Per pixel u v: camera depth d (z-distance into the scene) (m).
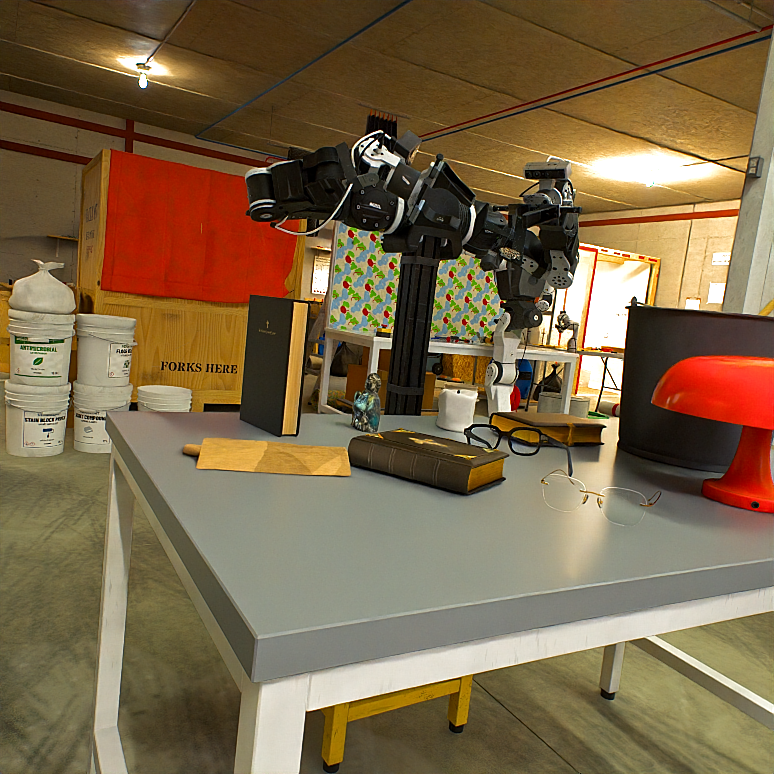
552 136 7.101
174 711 1.528
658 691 1.844
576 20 4.403
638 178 8.607
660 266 10.255
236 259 4.990
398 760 1.444
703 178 8.277
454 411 1.242
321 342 6.311
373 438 0.882
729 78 5.119
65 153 8.154
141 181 4.604
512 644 0.551
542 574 0.582
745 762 1.584
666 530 0.758
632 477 1.017
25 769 1.315
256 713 0.446
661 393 0.927
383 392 5.413
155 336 4.820
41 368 3.406
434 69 5.527
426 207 1.246
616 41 4.657
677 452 1.140
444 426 1.253
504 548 0.637
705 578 0.650
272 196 1.239
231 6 4.771
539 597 0.543
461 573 0.564
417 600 0.502
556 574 0.586
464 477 0.791
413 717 1.598
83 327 3.576
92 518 2.672
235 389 5.183
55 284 3.439
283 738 0.457
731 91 5.374
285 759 0.461
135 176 4.579
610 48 4.779
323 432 1.101
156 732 1.452
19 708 1.490
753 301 4.000
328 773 1.382
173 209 4.723
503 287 4.186
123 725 1.465
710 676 1.520
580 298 11.262
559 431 1.203
